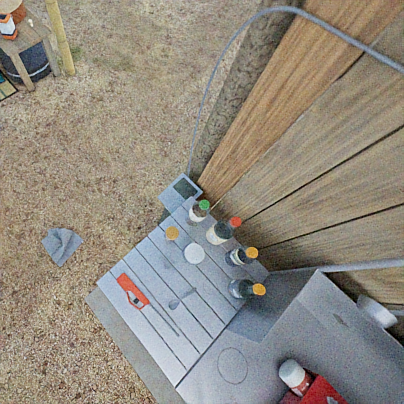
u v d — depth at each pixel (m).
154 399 1.476
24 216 1.916
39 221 1.902
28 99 2.382
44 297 1.690
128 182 2.043
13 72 2.344
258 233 1.020
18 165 2.094
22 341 1.585
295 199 0.740
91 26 2.820
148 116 2.317
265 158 0.731
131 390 1.492
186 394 0.832
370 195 0.555
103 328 1.620
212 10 2.962
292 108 0.570
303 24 0.454
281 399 0.830
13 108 2.336
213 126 0.878
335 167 0.584
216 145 0.958
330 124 0.526
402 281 0.629
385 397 0.836
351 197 0.594
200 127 2.274
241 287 0.855
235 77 0.683
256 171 0.796
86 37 2.745
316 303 0.863
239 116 0.709
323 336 0.905
